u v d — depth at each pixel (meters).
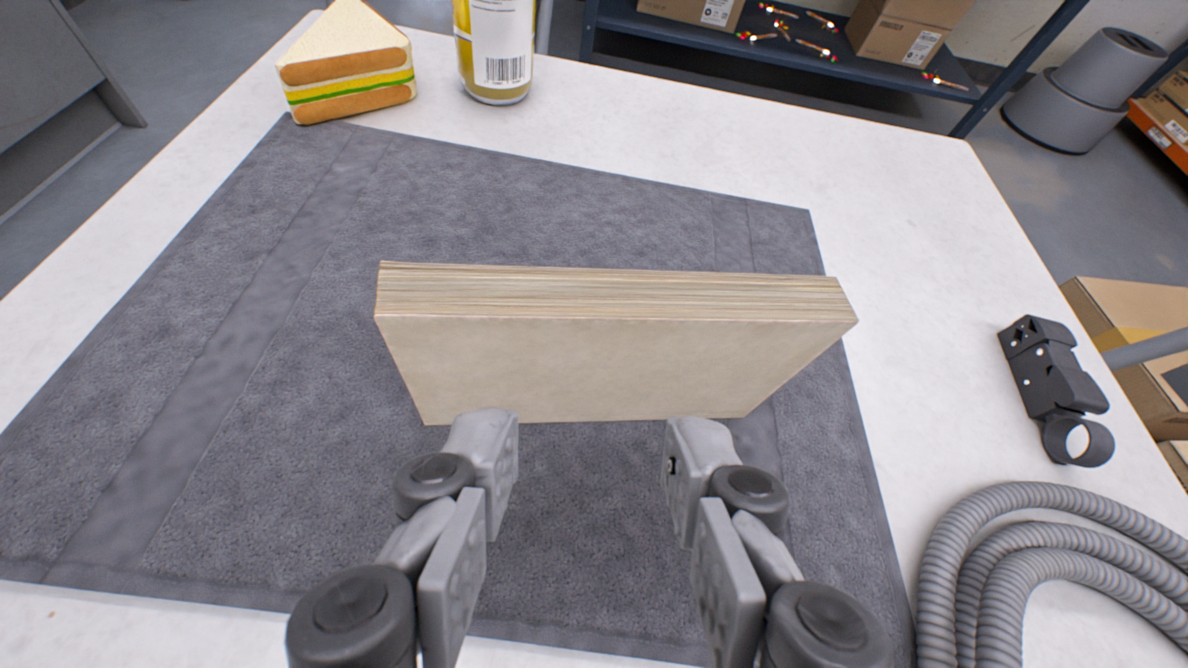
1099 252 1.705
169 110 1.405
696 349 0.184
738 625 0.058
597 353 0.181
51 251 1.080
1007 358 0.324
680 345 0.180
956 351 0.323
